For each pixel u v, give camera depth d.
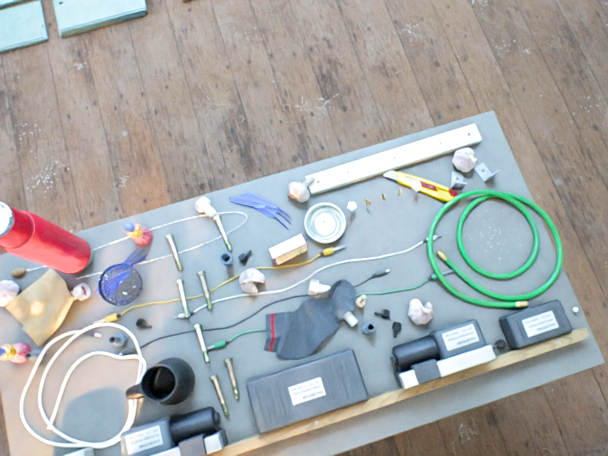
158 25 2.003
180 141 1.874
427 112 1.897
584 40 1.972
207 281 1.175
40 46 1.982
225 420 1.097
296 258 1.188
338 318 1.126
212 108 1.907
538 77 1.932
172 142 1.873
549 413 1.622
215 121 1.893
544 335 1.085
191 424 1.040
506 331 1.115
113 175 1.842
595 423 1.613
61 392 1.109
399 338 1.139
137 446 1.015
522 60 1.951
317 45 1.974
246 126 1.888
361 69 1.946
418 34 1.983
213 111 1.904
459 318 1.150
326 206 1.202
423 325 1.146
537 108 1.898
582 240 1.767
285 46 1.974
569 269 1.741
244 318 1.150
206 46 1.976
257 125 1.888
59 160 1.858
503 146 1.257
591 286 1.725
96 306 1.162
